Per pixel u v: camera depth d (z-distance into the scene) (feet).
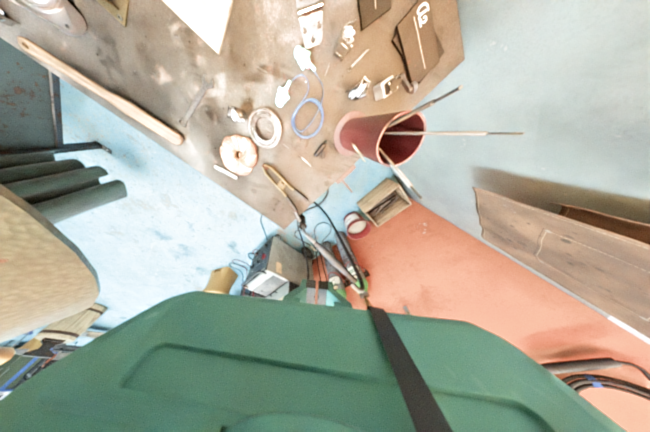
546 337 1.912
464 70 1.185
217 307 0.272
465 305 2.576
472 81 1.192
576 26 0.704
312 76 1.089
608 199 1.022
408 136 0.814
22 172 2.218
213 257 6.260
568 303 1.925
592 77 0.760
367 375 0.171
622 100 0.737
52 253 0.272
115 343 0.185
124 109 1.066
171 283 7.337
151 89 1.087
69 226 4.877
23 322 0.309
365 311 0.278
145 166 3.831
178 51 0.979
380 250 4.412
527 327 2.045
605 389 1.543
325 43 0.992
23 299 0.277
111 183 2.942
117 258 5.978
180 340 0.205
